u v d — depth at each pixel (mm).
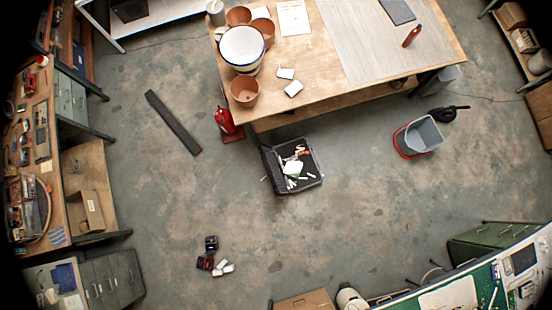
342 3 1814
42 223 1438
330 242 2296
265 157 1976
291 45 1751
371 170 2411
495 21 2740
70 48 2128
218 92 2539
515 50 2486
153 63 2595
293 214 2337
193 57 2606
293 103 1677
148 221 2317
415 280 2237
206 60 2600
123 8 2238
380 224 2325
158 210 2335
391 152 2443
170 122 2420
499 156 2444
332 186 2383
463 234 2168
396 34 1772
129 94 2534
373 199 2365
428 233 2311
